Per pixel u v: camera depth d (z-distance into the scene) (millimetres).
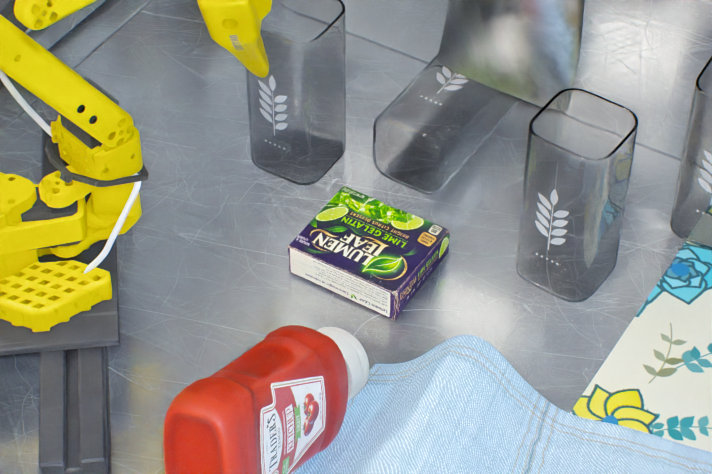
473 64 1166
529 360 1132
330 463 1061
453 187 1249
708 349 1135
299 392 1015
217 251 1202
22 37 952
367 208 1191
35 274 1097
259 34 1103
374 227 1179
